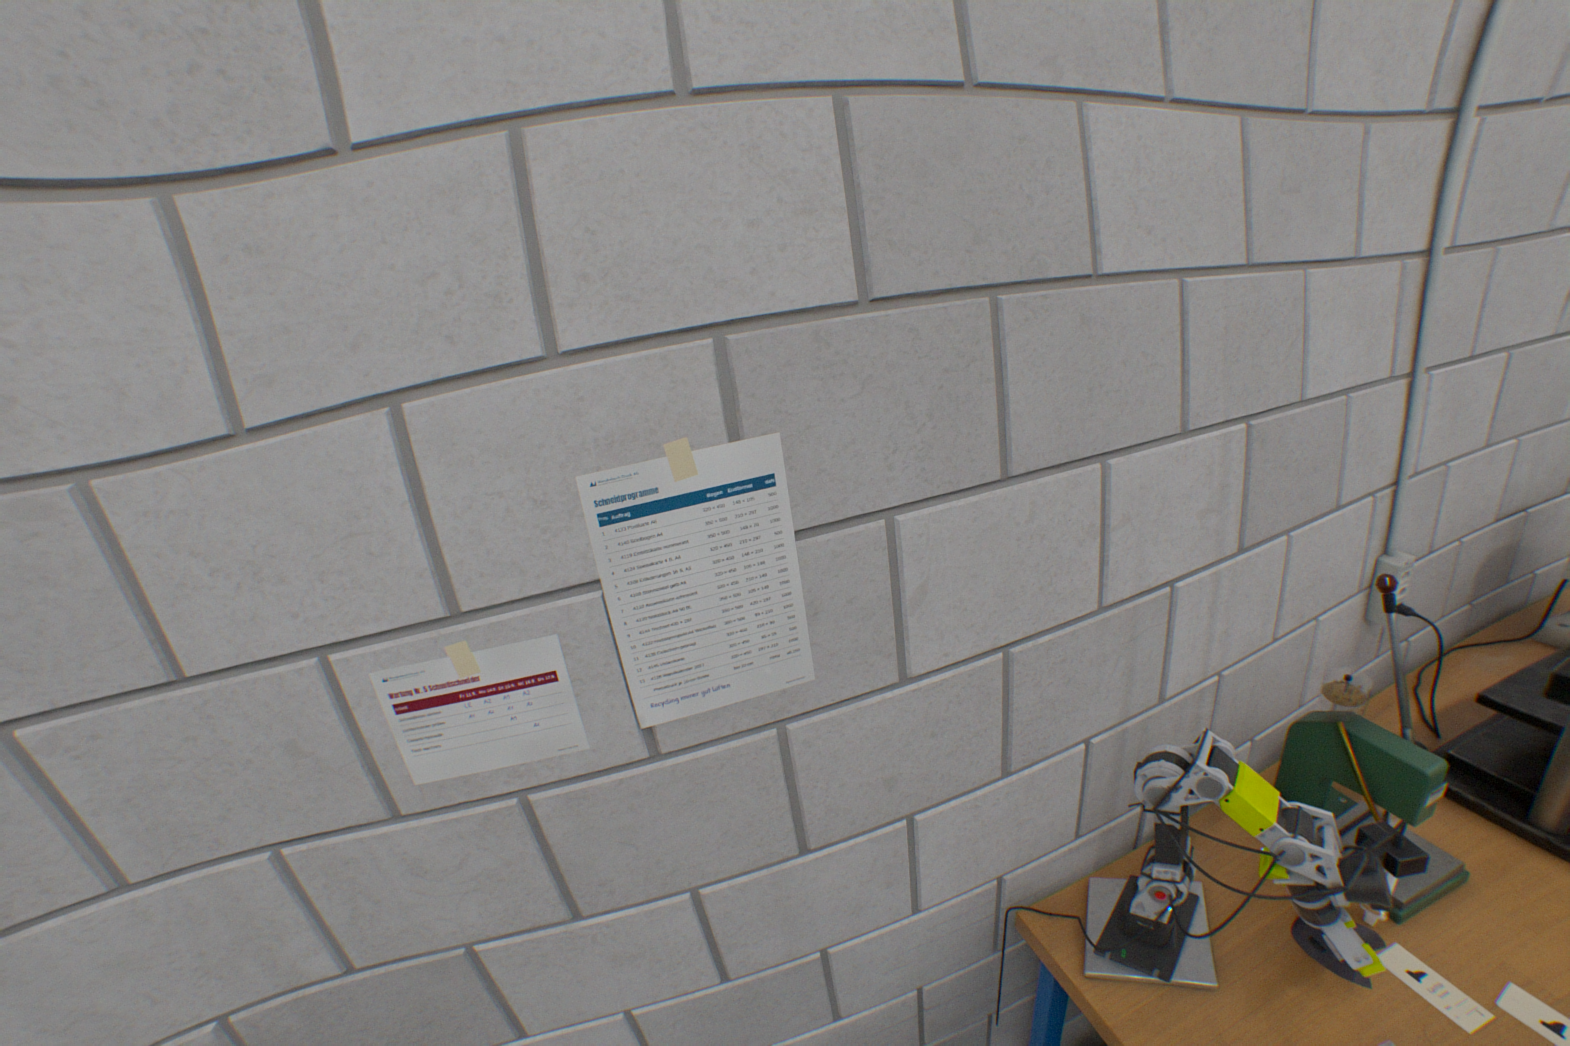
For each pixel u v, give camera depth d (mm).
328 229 536
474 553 662
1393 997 793
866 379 746
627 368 664
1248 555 1055
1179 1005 834
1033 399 822
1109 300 822
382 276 565
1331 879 714
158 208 487
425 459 623
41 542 518
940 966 1096
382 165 537
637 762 791
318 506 597
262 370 548
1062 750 1027
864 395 750
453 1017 806
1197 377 906
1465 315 1131
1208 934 773
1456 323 1127
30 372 486
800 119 646
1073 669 972
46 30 441
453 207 570
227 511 566
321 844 683
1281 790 1118
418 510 639
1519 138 1035
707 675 780
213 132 483
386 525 625
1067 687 979
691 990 923
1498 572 1494
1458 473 1281
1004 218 745
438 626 674
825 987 1014
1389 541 1218
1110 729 1055
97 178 468
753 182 651
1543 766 1031
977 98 696
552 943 820
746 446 722
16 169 454
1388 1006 785
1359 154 916
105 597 545
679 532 724
